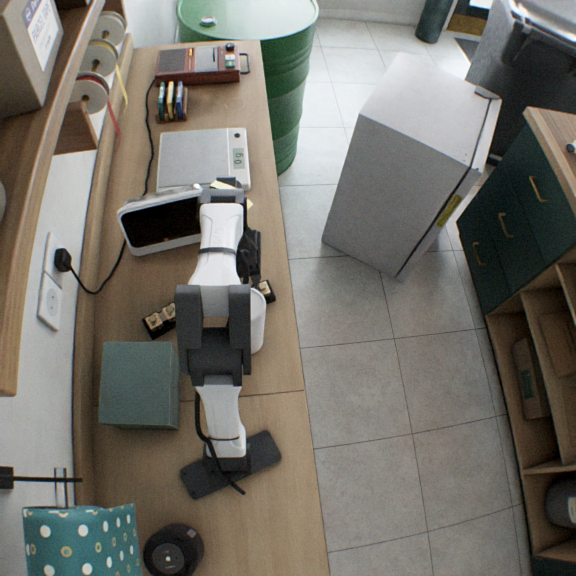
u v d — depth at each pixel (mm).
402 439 1730
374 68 2716
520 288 1603
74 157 836
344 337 1892
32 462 549
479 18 2965
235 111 1182
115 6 741
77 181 859
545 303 1616
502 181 1632
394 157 1385
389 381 1830
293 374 890
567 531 1496
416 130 1293
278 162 2109
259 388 870
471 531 1583
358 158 1472
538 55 1557
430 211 1520
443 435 1751
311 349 1853
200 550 666
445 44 2999
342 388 1797
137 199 855
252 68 1275
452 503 1630
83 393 770
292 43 1454
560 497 1445
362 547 1530
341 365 1838
